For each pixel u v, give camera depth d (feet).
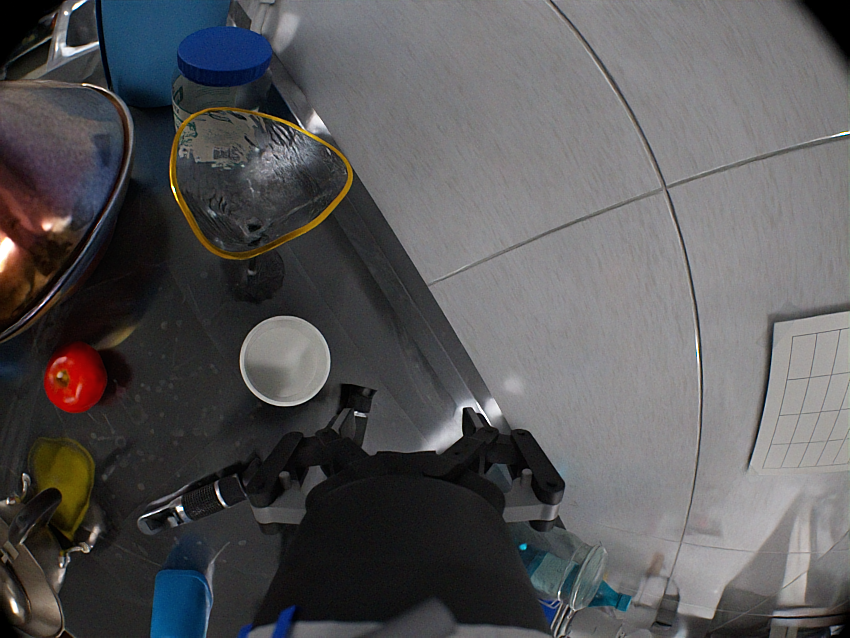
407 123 0.713
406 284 1.077
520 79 0.453
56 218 0.228
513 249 0.780
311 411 0.929
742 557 0.602
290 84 0.809
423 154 0.759
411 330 1.219
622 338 0.693
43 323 0.348
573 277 0.700
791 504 0.361
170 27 0.291
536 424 1.214
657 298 0.558
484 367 1.222
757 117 0.176
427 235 0.971
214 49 0.356
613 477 1.046
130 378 0.558
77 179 0.249
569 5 0.263
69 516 0.299
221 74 0.393
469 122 0.605
